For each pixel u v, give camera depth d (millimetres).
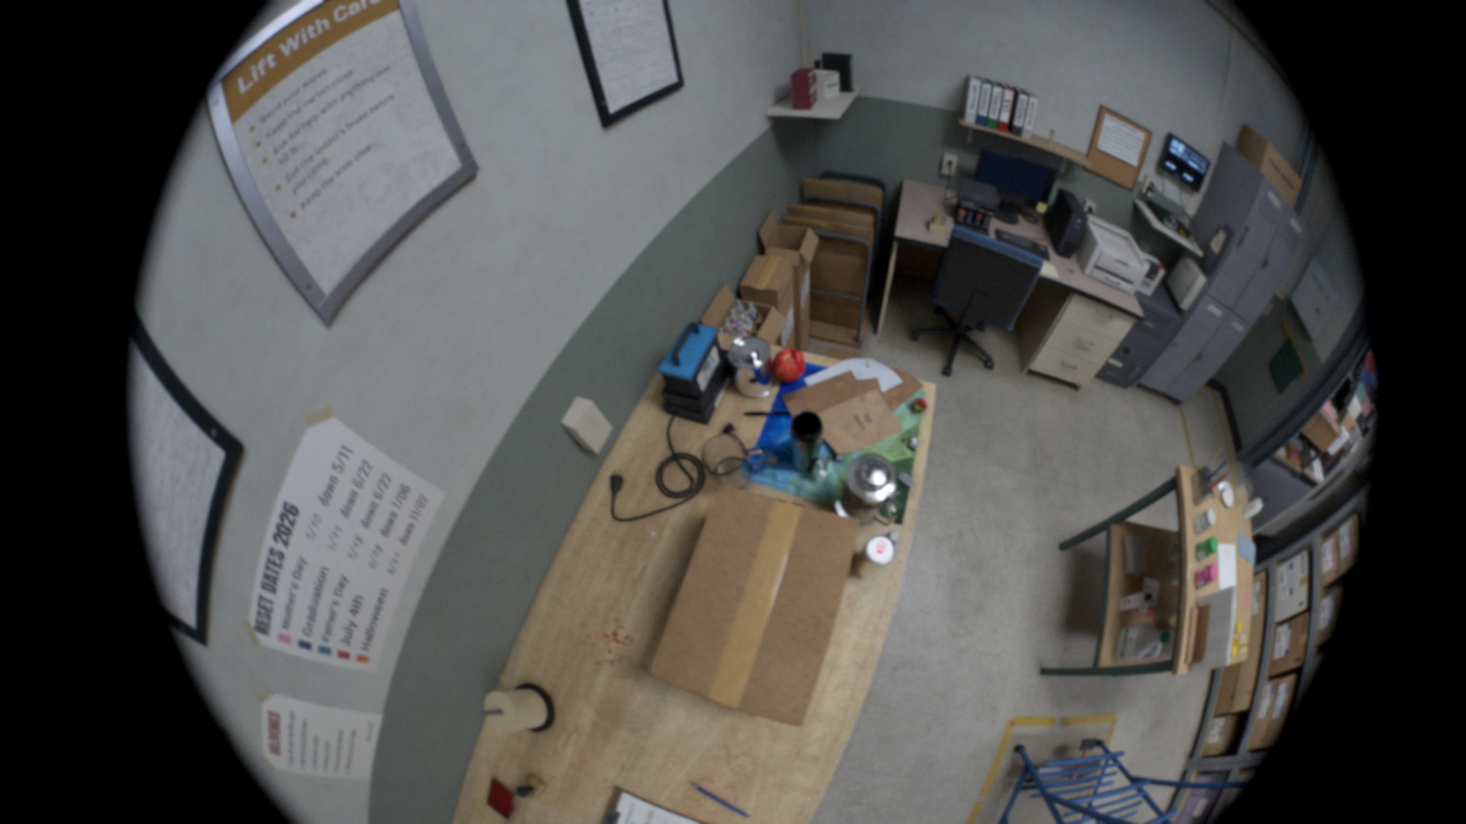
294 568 206
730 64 902
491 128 388
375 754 230
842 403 930
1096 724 824
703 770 507
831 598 519
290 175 136
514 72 369
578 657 650
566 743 532
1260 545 640
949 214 1675
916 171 1855
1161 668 454
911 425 882
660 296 985
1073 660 1067
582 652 657
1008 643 1208
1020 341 2051
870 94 1579
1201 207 906
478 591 567
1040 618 1231
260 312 156
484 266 477
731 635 503
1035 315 1848
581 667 637
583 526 823
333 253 235
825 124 1828
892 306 2348
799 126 1636
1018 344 2080
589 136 575
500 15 283
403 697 350
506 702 489
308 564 231
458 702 483
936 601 1384
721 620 517
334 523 284
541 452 702
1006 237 1517
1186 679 690
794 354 930
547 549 763
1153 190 1071
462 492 522
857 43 1355
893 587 685
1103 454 1593
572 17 390
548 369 675
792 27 1187
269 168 102
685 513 823
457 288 442
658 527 810
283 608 169
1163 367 1492
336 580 275
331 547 275
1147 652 602
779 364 927
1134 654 649
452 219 395
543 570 756
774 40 1090
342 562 291
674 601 715
